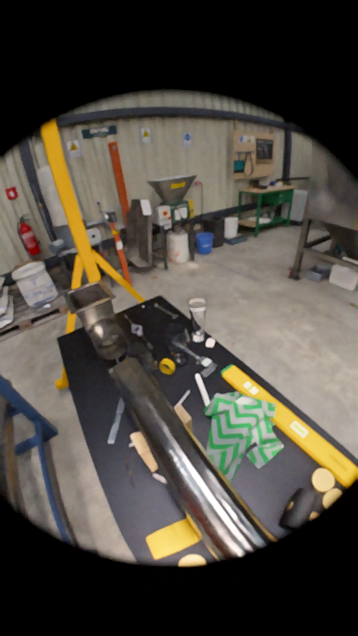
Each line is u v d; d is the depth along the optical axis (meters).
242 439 0.570
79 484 1.181
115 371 0.563
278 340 1.926
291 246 3.632
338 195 1.801
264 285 2.690
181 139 3.036
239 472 0.516
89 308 0.689
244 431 0.590
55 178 0.910
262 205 4.526
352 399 1.377
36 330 2.488
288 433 0.564
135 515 0.463
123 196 2.891
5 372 1.987
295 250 3.480
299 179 4.600
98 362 0.879
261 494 0.467
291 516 0.379
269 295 2.504
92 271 1.257
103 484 0.525
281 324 2.088
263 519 0.422
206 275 3.071
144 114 2.492
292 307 2.279
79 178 2.668
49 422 1.398
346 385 1.472
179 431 0.415
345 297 2.315
